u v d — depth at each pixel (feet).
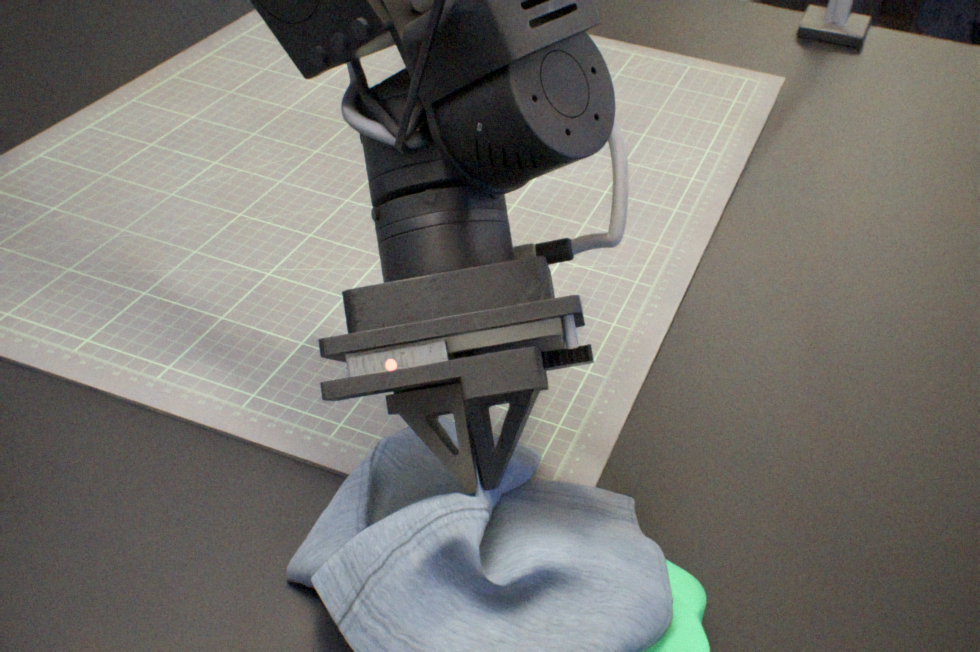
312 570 1.565
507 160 1.425
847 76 3.303
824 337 2.225
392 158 1.532
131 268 2.195
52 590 1.573
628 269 2.348
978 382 2.149
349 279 2.229
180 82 2.873
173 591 1.587
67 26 3.105
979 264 2.501
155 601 1.571
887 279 2.419
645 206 2.569
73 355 1.968
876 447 1.969
